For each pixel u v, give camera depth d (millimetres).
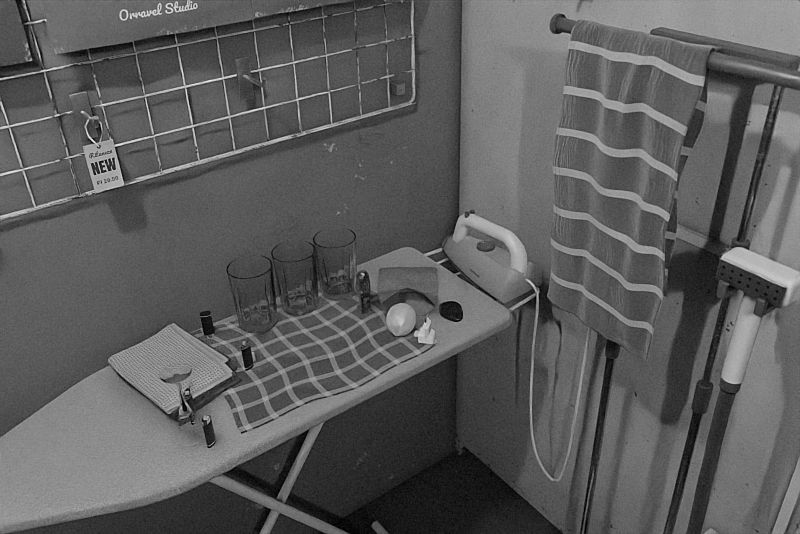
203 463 1192
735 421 1401
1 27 1060
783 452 1335
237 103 1411
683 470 1405
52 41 1113
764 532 1435
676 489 1437
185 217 1445
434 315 1524
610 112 1084
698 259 1345
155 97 1311
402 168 1734
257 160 1489
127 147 1317
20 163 1203
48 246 1306
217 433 1250
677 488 1434
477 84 1682
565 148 1193
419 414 2176
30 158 1227
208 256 1513
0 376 1352
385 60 1577
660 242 1104
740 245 1135
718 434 1180
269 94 1444
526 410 1964
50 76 1193
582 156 1168
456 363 2182
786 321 1241
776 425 1328
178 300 1514
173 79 1317
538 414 1924
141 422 1279
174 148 1372
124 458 1208
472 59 1667
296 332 1489
